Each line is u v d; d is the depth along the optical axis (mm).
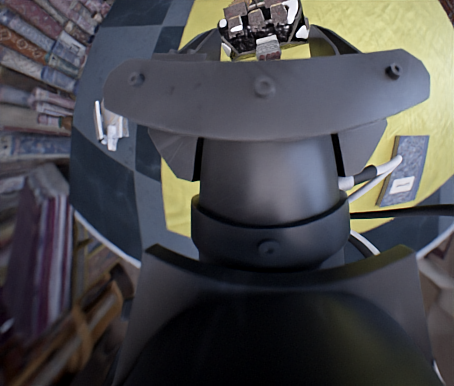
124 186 154
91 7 720
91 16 718
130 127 265
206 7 481
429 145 190
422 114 253
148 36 426
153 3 510
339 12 458
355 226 113
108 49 398
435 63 331
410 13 457
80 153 154
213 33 97
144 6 505
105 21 477
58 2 429
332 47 70
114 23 466
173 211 149
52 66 341
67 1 519
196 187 204
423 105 267
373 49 382
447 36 387
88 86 308
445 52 347
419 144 193
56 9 461
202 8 479
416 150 186
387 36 404
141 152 233
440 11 471
